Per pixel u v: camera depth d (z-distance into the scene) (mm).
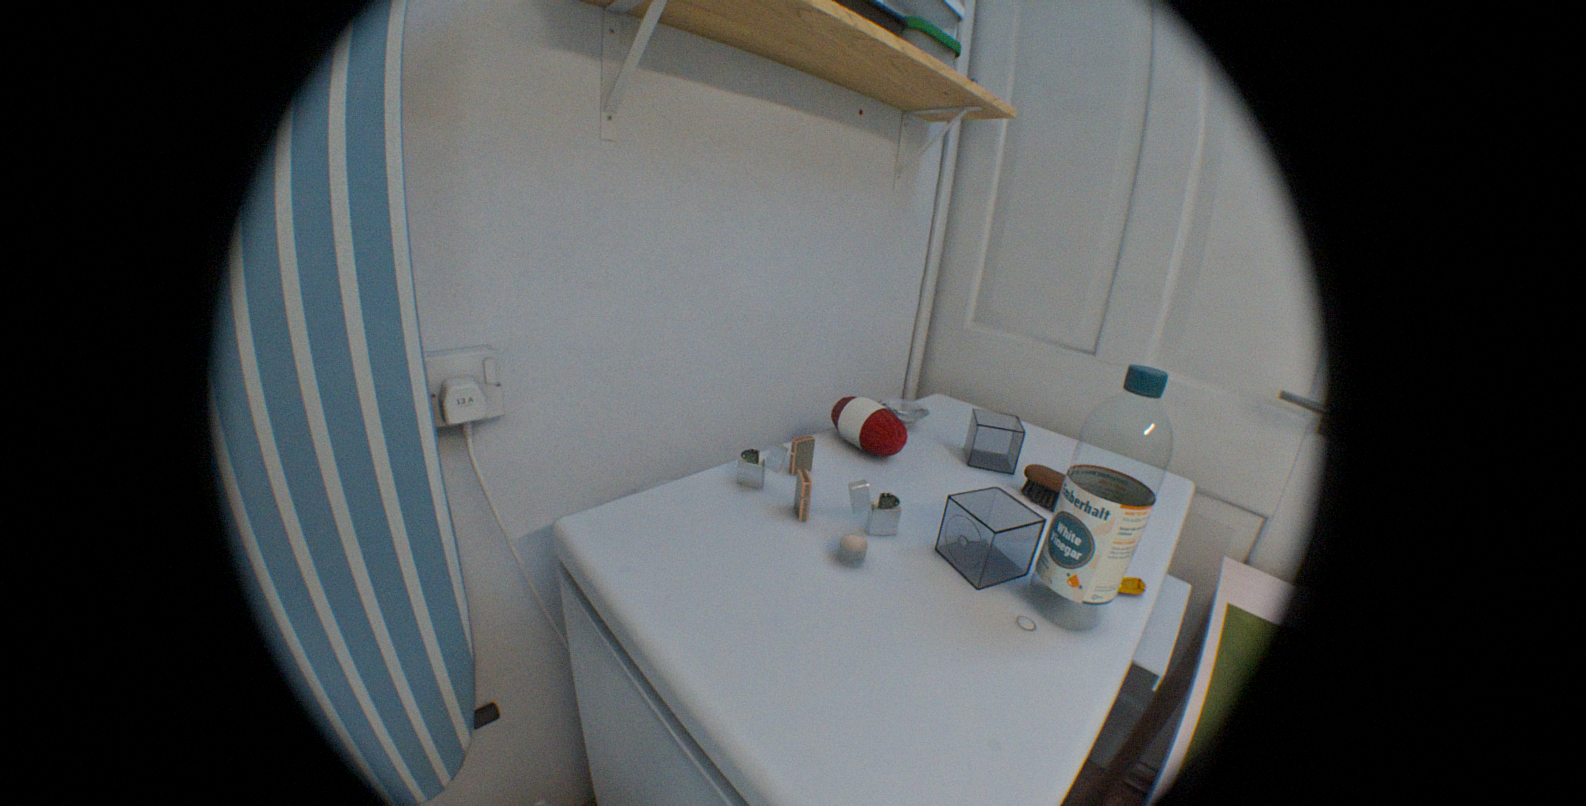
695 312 788
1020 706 373
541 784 859
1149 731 845
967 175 1135
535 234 590
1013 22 975
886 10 621
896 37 628
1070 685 392
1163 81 785
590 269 652
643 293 716
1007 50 999
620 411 749
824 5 534
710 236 764
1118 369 957
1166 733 934
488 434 623
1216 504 851
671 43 624
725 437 919
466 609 584
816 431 1108
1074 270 995
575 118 577
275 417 392
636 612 450
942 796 302
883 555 560
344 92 352
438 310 541
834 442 847
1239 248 755
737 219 789
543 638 773
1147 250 878
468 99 492
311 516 435
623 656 479
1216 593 669
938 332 1271
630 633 439
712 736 352
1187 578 899
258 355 368
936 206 1152
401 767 567
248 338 358
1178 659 801
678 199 708
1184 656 782
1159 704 821
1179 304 857
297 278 376
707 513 614
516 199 562
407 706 557
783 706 368
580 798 945
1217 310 804
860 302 1075
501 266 575
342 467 446
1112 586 431
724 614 457
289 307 378
